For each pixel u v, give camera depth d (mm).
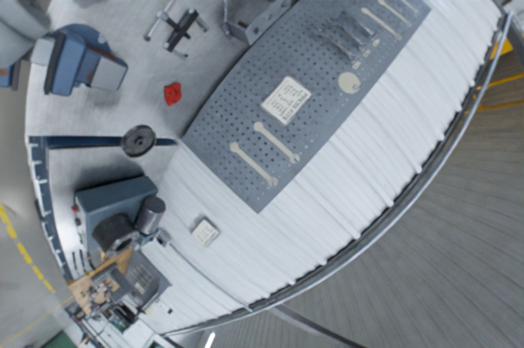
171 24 265
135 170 601
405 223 2220
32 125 137
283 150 651
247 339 2961
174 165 865
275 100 617
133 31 217
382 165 607
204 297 1061
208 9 311
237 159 703
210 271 958
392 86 526
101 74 189
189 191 850
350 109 554
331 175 680
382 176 619
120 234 436
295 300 3198
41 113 146
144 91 381
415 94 497
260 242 817
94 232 387
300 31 528
